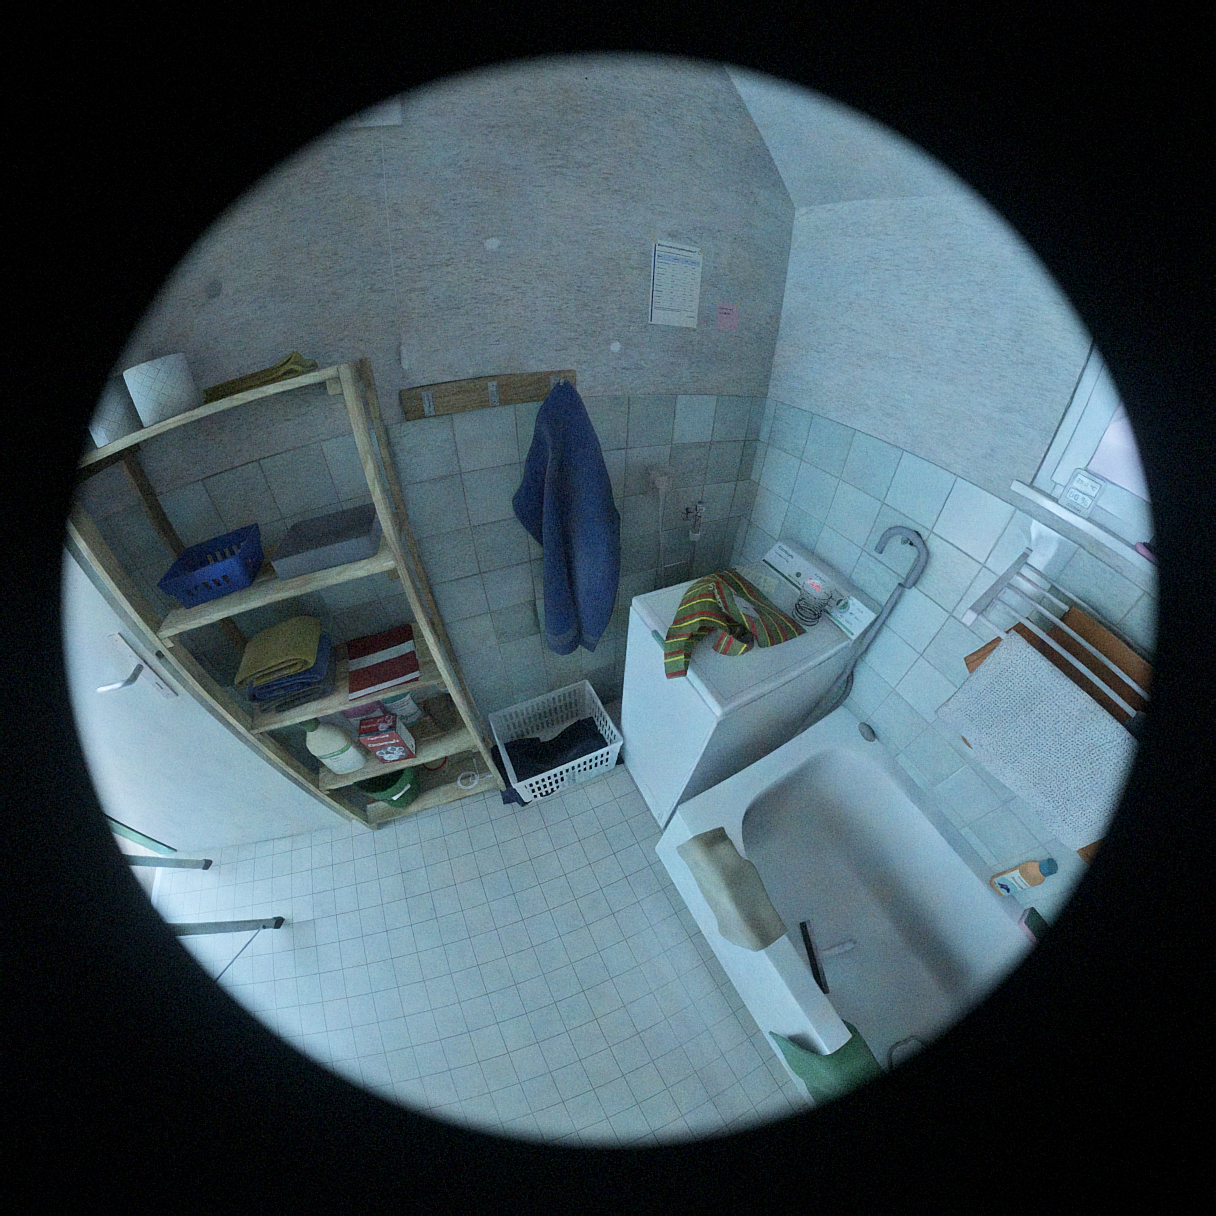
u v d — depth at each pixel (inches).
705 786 42.26
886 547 32.75
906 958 28.36
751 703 29.78
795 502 42.71
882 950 30.04
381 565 24.60
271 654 26.45
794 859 41.44
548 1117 20.16
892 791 33.66
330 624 34.50
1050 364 14.18
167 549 20.26
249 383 14.56
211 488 21.31
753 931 23.61
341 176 13.46
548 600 40.32
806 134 17.49
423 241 19.05
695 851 30.07
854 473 33.87
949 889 26.21
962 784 27.52
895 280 21.94
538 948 36.46
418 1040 25.25
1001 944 19.36
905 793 32.32
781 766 36.35
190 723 24.36
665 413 37.40
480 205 18.86
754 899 25.81
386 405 25.67
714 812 32.75
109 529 17.10
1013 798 22.21
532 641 49.80
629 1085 23.48
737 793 34.22
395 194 15.94
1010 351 16.42
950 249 16.60
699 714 30.93
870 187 18.54
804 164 20.59
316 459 25.11
